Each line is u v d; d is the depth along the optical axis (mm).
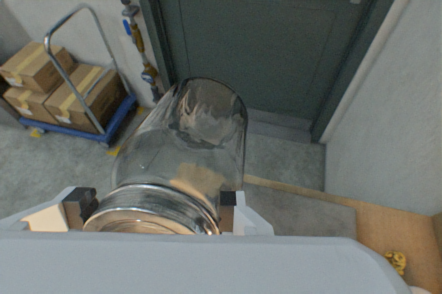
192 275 80
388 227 566
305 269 84
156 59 1530
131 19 1272
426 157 674
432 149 657
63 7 1399
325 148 1767
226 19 1299
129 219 121
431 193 626
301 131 1846
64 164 1676
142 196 122
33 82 1455
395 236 555
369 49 1159
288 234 509
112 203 121
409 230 563
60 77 1599
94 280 77
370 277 81
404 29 958
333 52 1299
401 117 845
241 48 1417
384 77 1046
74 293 73
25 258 83
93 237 94
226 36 1379
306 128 1823
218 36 1392
